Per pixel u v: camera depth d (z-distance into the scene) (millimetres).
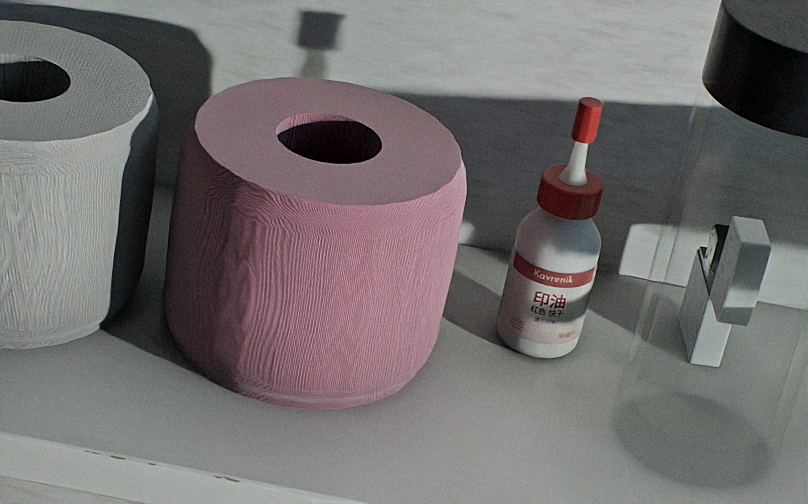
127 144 716
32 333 731
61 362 734
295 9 815
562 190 753
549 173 762
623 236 852
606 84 817
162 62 834
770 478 743
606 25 804
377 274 703
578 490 717
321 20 816
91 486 698
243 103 744
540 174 841
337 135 752
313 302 703
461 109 830
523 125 830
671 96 816
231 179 696
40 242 709
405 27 814
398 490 700
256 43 825
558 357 793
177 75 836
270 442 712
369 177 709
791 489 739
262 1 815
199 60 831
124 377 732
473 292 826
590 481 723
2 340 732
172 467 691
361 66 825
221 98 744
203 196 705
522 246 769
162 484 695
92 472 695
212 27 823
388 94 771
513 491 710
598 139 830
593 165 836
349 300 705
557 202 755
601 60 812
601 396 773
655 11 798
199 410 722
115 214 725
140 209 742
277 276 700
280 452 708
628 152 831
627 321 826
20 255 710
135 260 756
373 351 724
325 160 758
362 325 713
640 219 847
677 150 828
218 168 700
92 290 736
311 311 705
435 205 709
